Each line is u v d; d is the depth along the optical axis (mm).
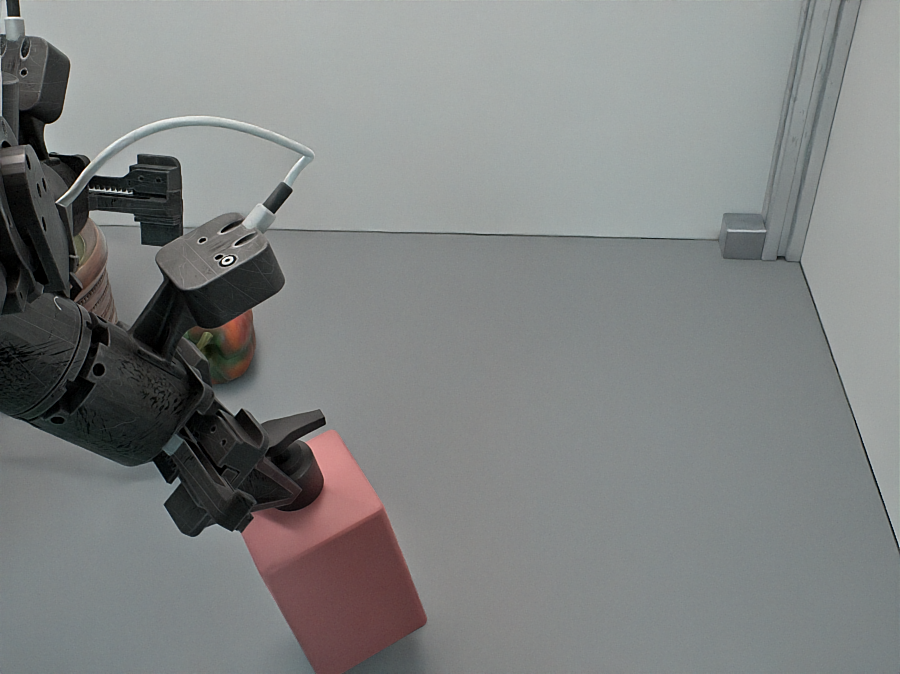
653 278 1005
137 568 728
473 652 664
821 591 695
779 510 755
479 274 1019
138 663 664
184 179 1070
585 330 939
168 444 457
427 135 1011
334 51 963
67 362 411
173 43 972
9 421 860
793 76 923
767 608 685
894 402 743
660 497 769
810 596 692
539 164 1020
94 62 993
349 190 1060
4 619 695
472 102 984
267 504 516
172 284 449
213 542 746
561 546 733
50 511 775
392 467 803
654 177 1018
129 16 959
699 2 902
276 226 1097
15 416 420
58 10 961
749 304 965
